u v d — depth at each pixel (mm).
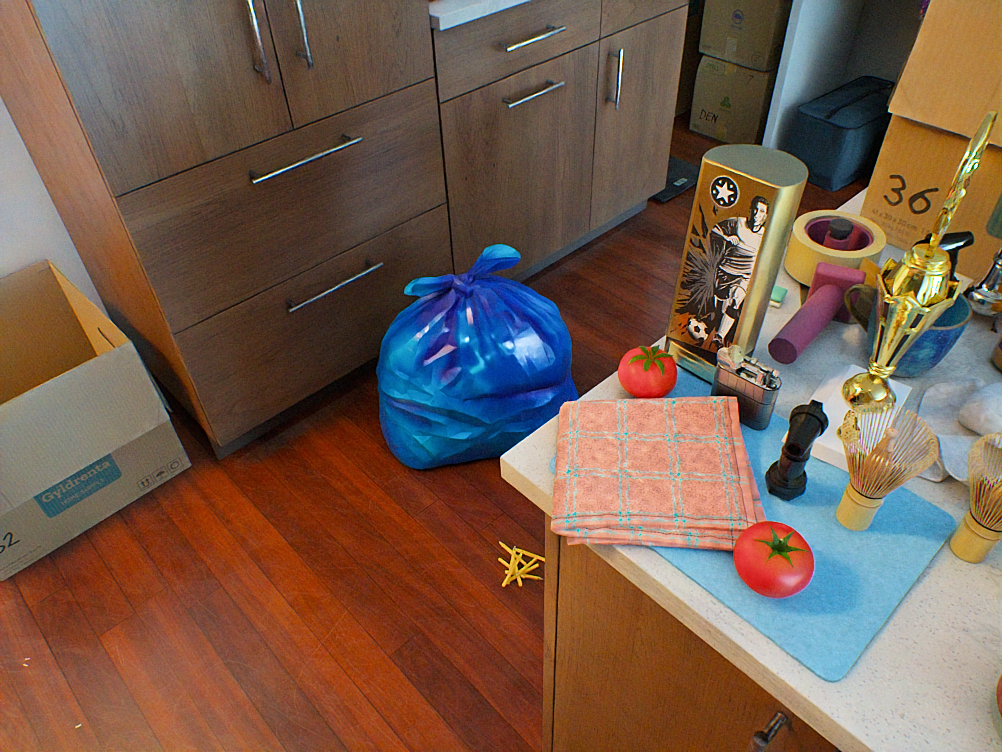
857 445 561
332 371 1959
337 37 1511
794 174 628
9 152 1758
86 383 1604
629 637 759
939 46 782
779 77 2749
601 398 757
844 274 798
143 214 1414
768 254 651
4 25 1328
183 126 1385
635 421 705
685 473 658
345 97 1590
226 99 1416
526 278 2467
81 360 2073
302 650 1546
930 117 813
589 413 712
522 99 1896
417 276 2006
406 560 1695
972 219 847
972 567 604
